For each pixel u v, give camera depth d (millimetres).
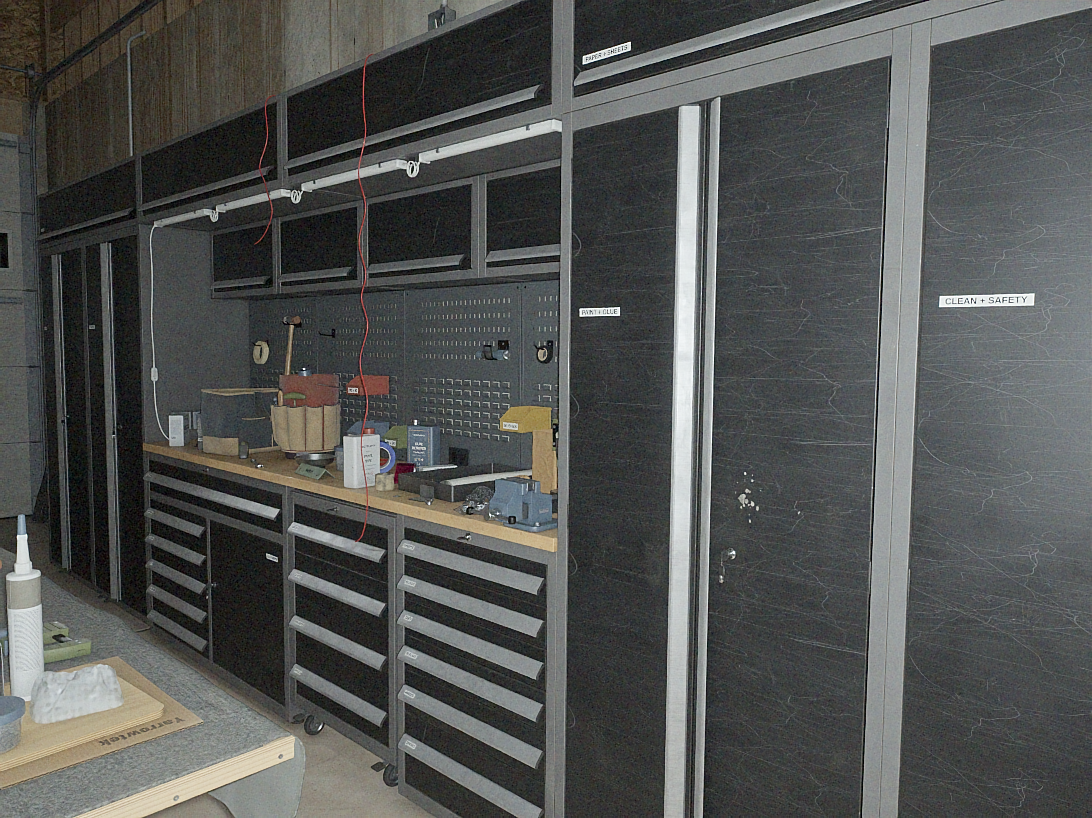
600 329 1887
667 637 1795
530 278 2680
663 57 1697
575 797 2012
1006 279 1300
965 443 1353
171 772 1182
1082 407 1236
